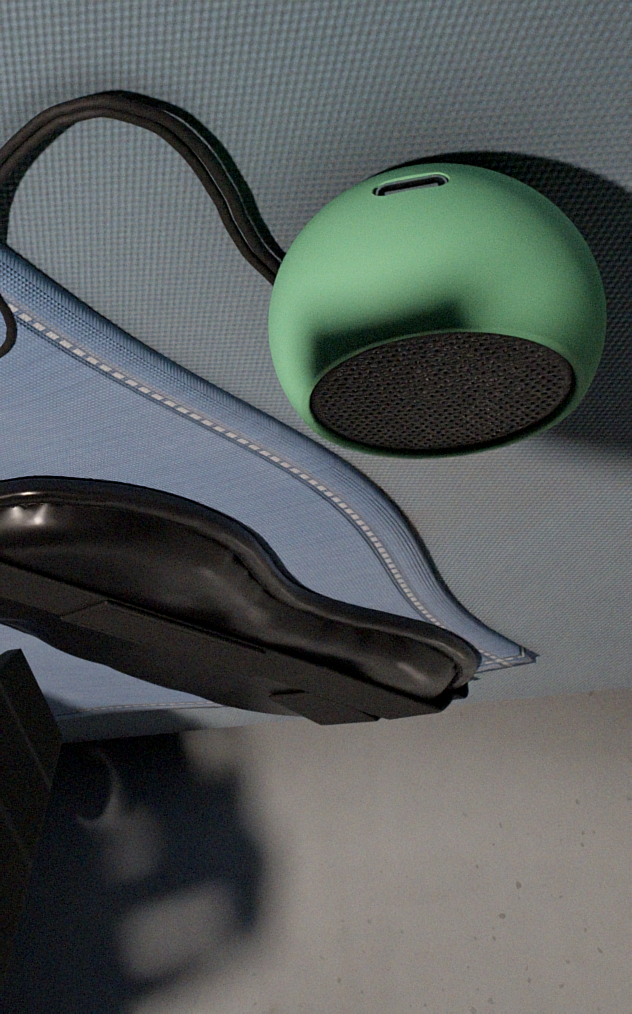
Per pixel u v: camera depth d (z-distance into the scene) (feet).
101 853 1.670
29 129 0.501
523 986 1.215
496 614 1.026
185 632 0.973
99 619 0.964
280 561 0.937
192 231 0.575
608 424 0.706
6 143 0.514
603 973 1.169
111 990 1.563
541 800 1.279
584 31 0.441
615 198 0.523
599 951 1.180
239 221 0.545
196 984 1.479
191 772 1.619
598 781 1.246
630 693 1.260
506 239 0.446
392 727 1.437
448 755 1.373
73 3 0.453
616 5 0.428
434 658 1.062
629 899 1.180
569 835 1.244
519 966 1.226
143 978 1.537
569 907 1.216
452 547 0.901
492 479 0.788
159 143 0.520
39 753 0.327
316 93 0.483
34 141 0.508
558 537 0.864
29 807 0.317
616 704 1.266
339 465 0.776
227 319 0.643
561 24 0.439
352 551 0.901
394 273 0.452
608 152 0.497
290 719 1.436
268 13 0.448
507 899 1.261
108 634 1.031
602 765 1.250
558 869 1.238
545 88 0.468
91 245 0.593
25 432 0.775
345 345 0.465
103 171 0.541
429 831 1.351
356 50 0.460
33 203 0.567
